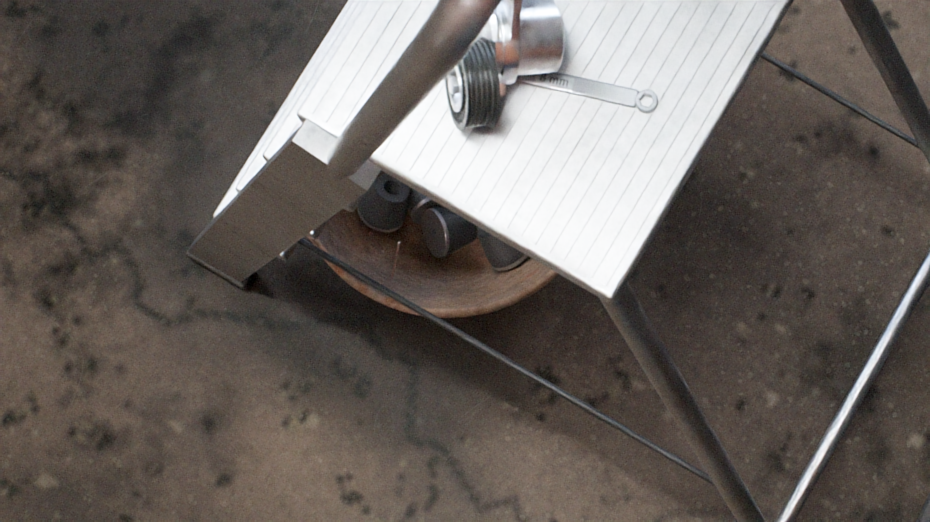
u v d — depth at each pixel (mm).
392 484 2227
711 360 2254
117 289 2261
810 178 2290
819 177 2290
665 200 1483
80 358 2247
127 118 2294
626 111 1494
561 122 1492
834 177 2291
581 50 1501
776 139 2297
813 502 2229
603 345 2256
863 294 2268
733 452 2237
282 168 1582
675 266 2272
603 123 1491
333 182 1527
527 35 1447
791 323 2262
